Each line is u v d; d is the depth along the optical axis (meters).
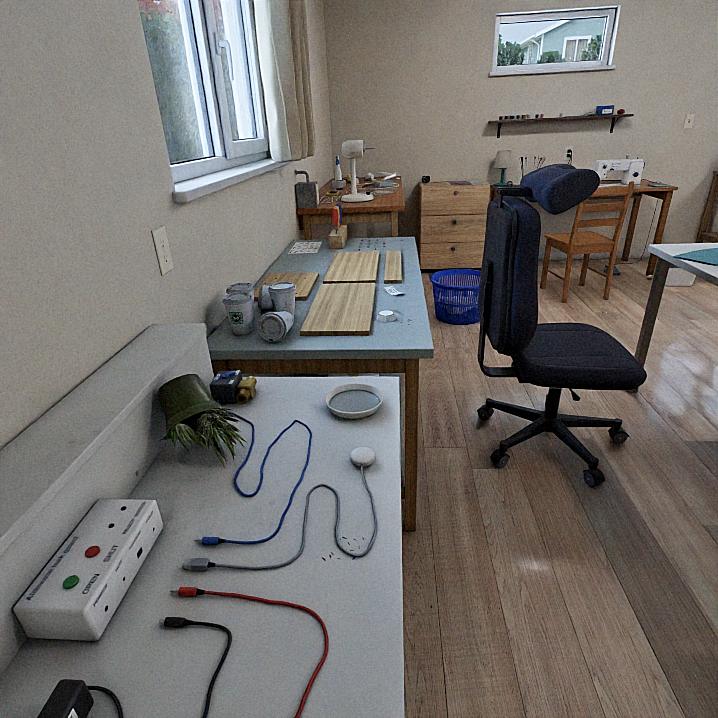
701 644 1.307
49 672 0.558
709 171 4.385
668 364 2.751
